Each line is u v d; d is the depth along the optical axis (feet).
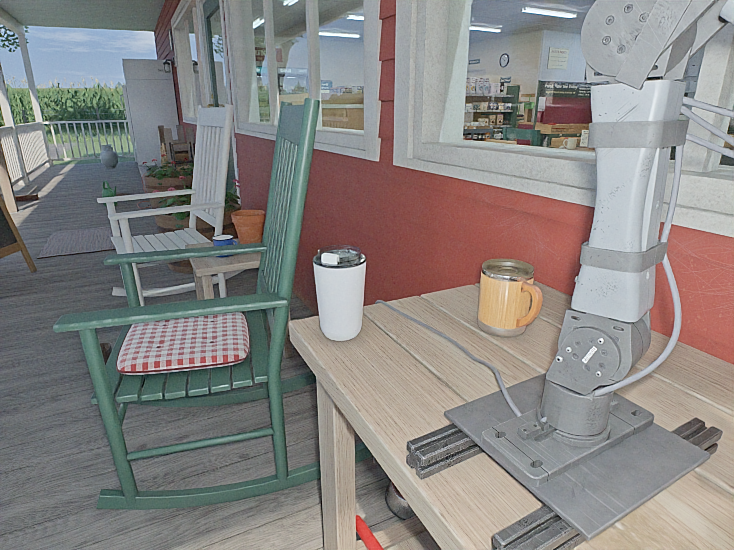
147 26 29.917
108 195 17.872
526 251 3.509
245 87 11.561
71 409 5.812
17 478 4.701
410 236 5.034
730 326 2.309
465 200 4.107
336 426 2.561
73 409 5.812
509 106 28.541
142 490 4.573
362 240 6.178
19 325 8.085
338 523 2.812
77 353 7.158
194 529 4.147
